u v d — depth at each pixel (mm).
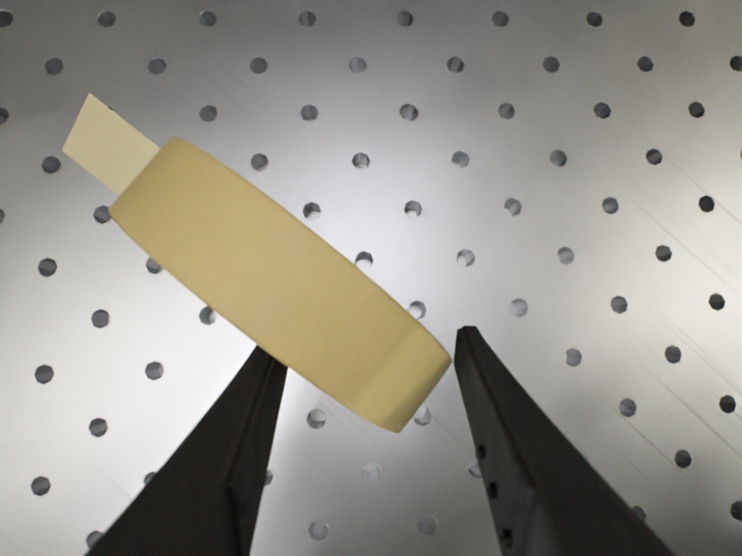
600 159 183
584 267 179
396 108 182
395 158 180
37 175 174
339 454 168
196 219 89
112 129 176
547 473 71
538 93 185
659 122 186
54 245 171
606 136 184
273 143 178
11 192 173
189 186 92
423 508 168
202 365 169
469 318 175
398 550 166
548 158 182
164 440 166
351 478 168
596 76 186
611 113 185
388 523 167
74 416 166
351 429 169
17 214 172
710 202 185
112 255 172
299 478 167
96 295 170
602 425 173
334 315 89
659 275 180
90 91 178
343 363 91
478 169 181
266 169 177
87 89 178
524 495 70
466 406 108
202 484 67
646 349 177
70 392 167
